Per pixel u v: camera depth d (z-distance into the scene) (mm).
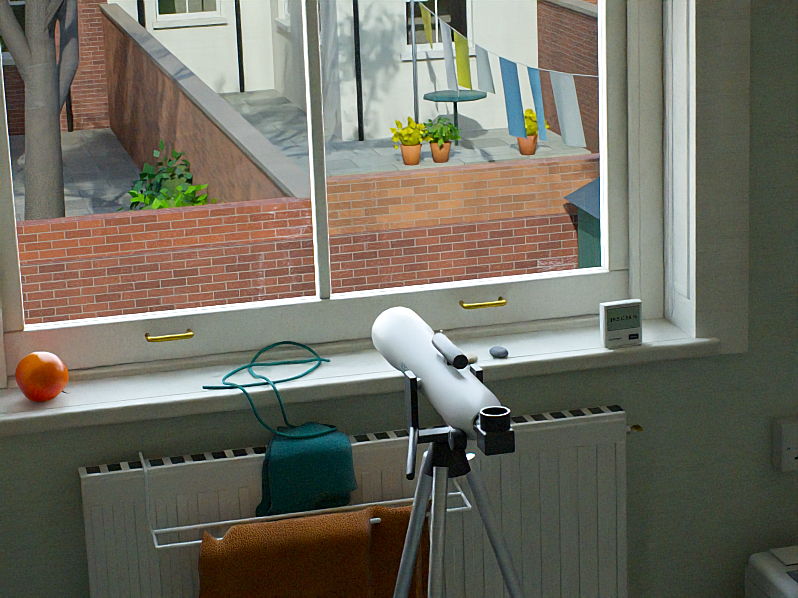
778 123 3435
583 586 3456
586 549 3440
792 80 3422
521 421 3376
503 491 3376
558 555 3434
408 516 3224
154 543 3164
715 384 3524
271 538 3172
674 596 3605
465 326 3540
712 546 3600
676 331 3524
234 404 3281
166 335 3412
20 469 3256
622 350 3431
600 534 3440
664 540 3573
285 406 3340
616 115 3514
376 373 3353
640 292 3591
